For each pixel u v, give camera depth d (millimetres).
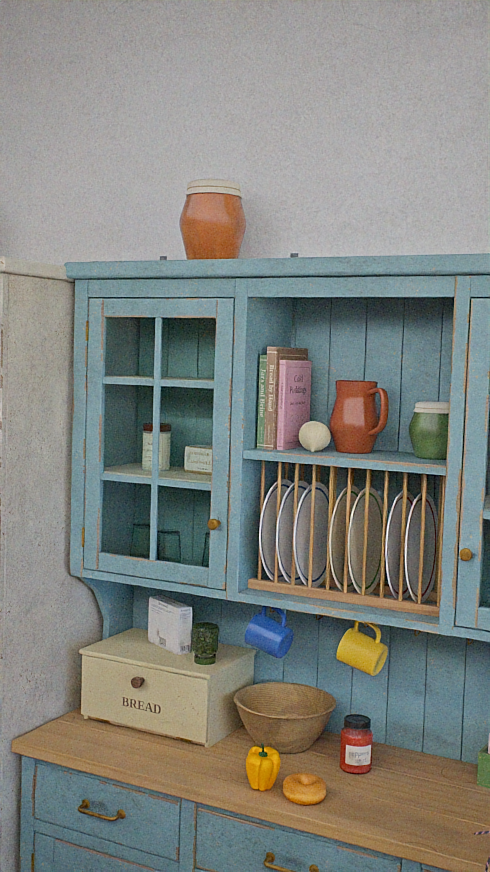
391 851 1942
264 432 2305
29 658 2436
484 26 2243
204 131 2589
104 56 2720
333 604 2217
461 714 2332
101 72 2727
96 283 2430
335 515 2238
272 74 2491
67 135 2792
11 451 2327
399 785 2194
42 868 2382
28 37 2835
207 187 2353
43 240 2851
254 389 2314
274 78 2489
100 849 2299
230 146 2556
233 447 2277
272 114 2497
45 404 2428
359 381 2246
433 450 2176
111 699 2473
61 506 2510
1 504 2308
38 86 2829
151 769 2237
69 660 2583
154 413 2374
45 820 2369
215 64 2564
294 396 2341
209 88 2575
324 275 2132
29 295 2349
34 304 2367
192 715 2365
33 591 2433
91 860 2313
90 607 2651
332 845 2023
